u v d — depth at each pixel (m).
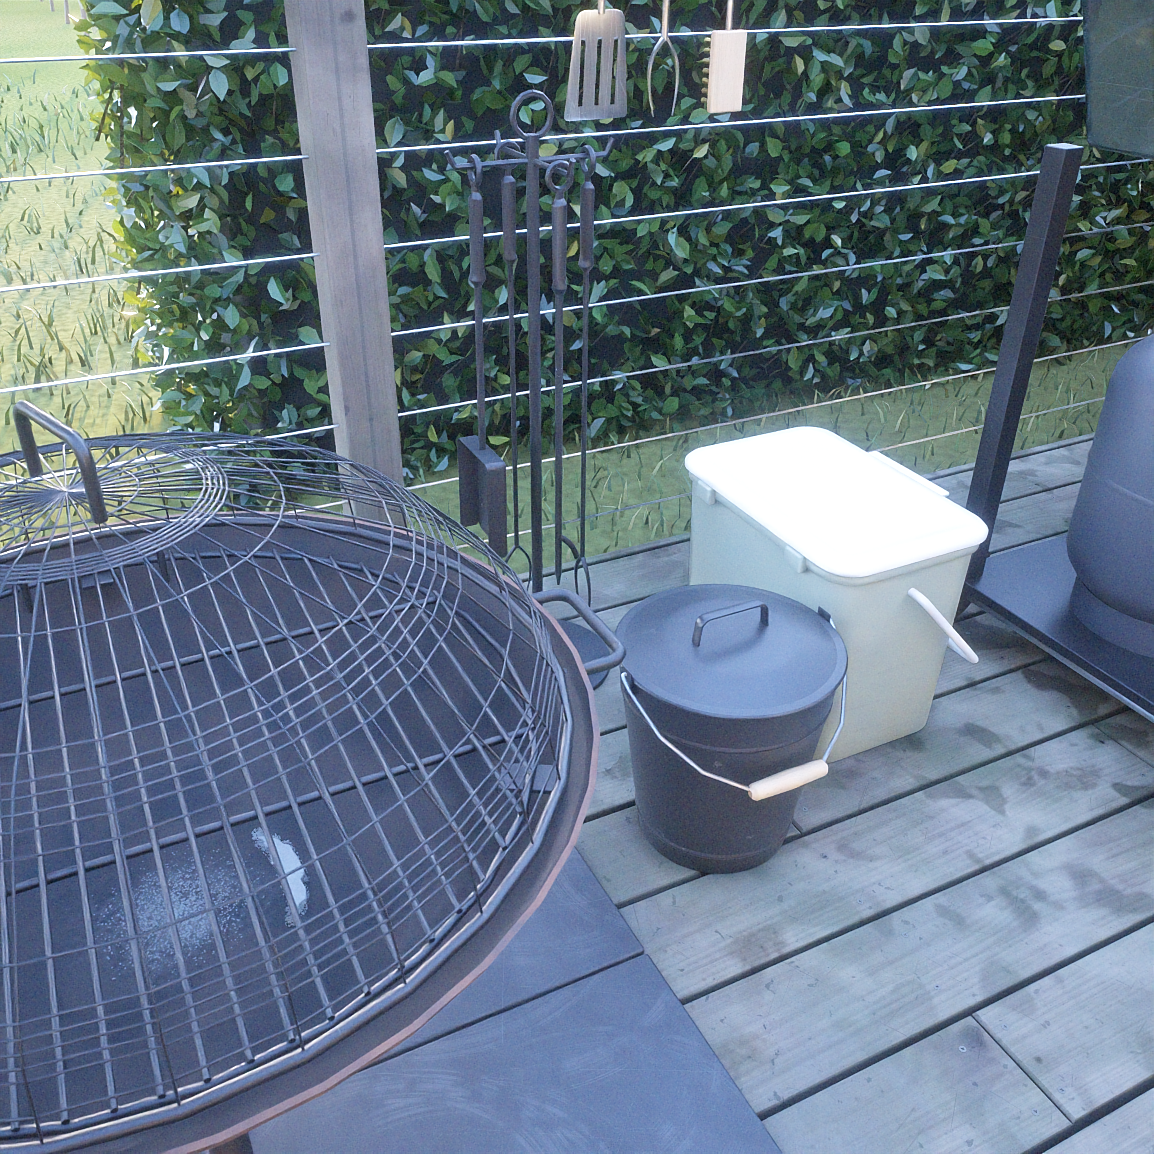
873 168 2.292
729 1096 0.919
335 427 1.371
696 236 2.091
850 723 1.270
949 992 1.017
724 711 0.995
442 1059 0.948
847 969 1.039
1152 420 1.184
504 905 0.617
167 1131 0.584
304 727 0.898
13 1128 0.470
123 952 0.737
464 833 0.765
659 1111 0.907
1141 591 1.255
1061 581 1.458
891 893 1.122
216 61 1.590
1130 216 2.712
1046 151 1.197
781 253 2.149
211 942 0.744
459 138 1.871
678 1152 0.877
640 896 1.122
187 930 0.753
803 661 1.050
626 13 1.899
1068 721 1.367
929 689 1.310
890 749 1.318
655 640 1.079
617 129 1.961
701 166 2.106
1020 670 1.460
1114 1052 0.964
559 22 1.768
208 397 1.799
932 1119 0.909
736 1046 0.967
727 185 2.049
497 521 1.274
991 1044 0.971
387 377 1.334
